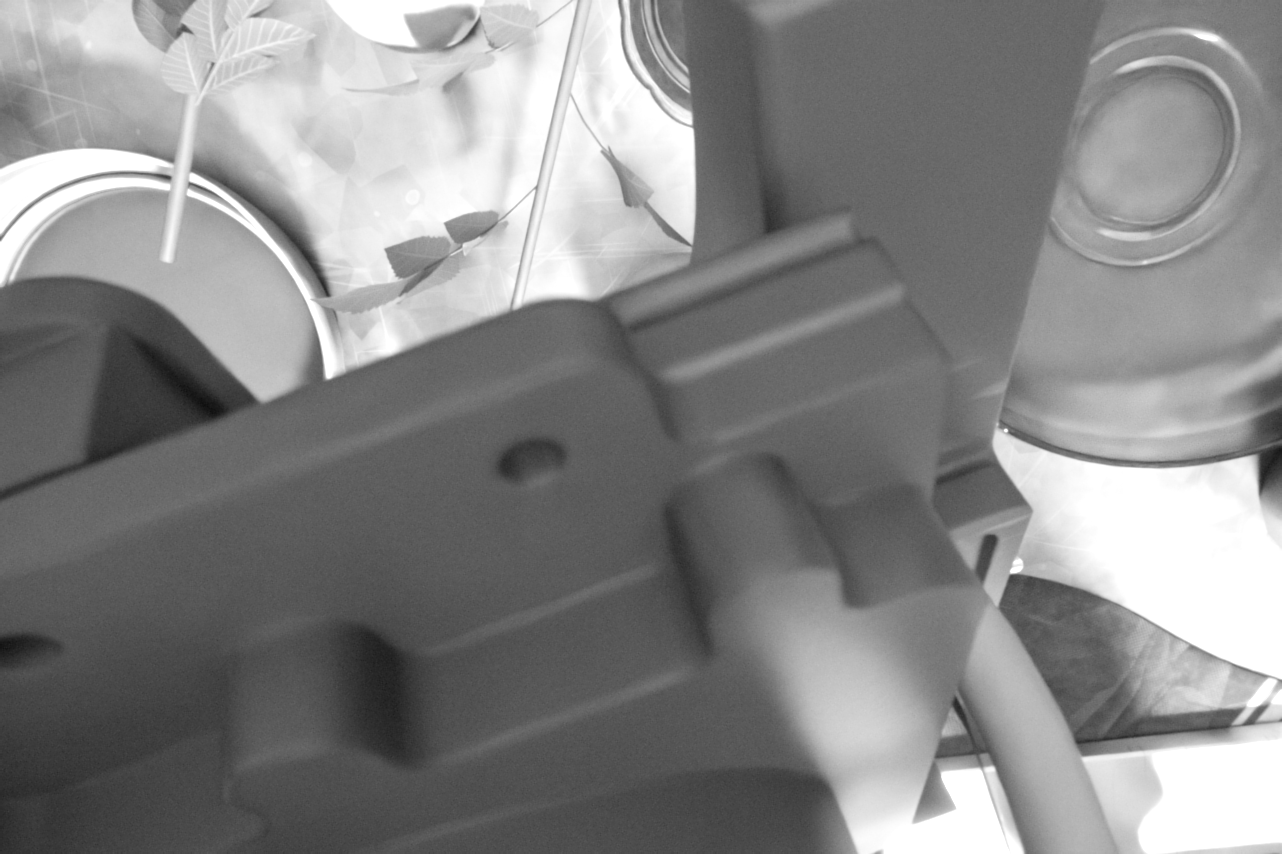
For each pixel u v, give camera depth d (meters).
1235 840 0.408
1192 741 0.397
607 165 0.341
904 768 0.063
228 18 0.288
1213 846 0.410
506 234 0.352
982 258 0.056
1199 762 0.396
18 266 0.360
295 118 0.342
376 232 0.354
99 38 0.337
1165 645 0.393
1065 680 0.401
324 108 0.340
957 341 0.063
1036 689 0.063
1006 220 0.054
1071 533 0.380
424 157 0.344
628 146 0.339
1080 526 0.378
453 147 0.342
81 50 0.338
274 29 0.301
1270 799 0.400
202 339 0.364
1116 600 0.389
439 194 0.348
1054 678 0.401
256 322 0.363
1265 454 0.363
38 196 0.345
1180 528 0.376
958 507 0.074
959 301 0.059
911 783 0.069
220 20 0.286
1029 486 0.374
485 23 0.277
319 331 0.333
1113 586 0.386
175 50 0.279
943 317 0.060
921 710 0.051
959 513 0.074
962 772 0.405
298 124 0.343
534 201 0.314
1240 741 0.393
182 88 0.296
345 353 0.371
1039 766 0.061
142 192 0.351
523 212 0.349
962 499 0.075
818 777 0.056
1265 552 0.378
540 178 0.311
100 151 0.317
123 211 0.353
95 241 0.356
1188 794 0.402
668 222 0.347
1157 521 0.376
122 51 0.338
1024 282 0.059
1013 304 0.061
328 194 0.351
